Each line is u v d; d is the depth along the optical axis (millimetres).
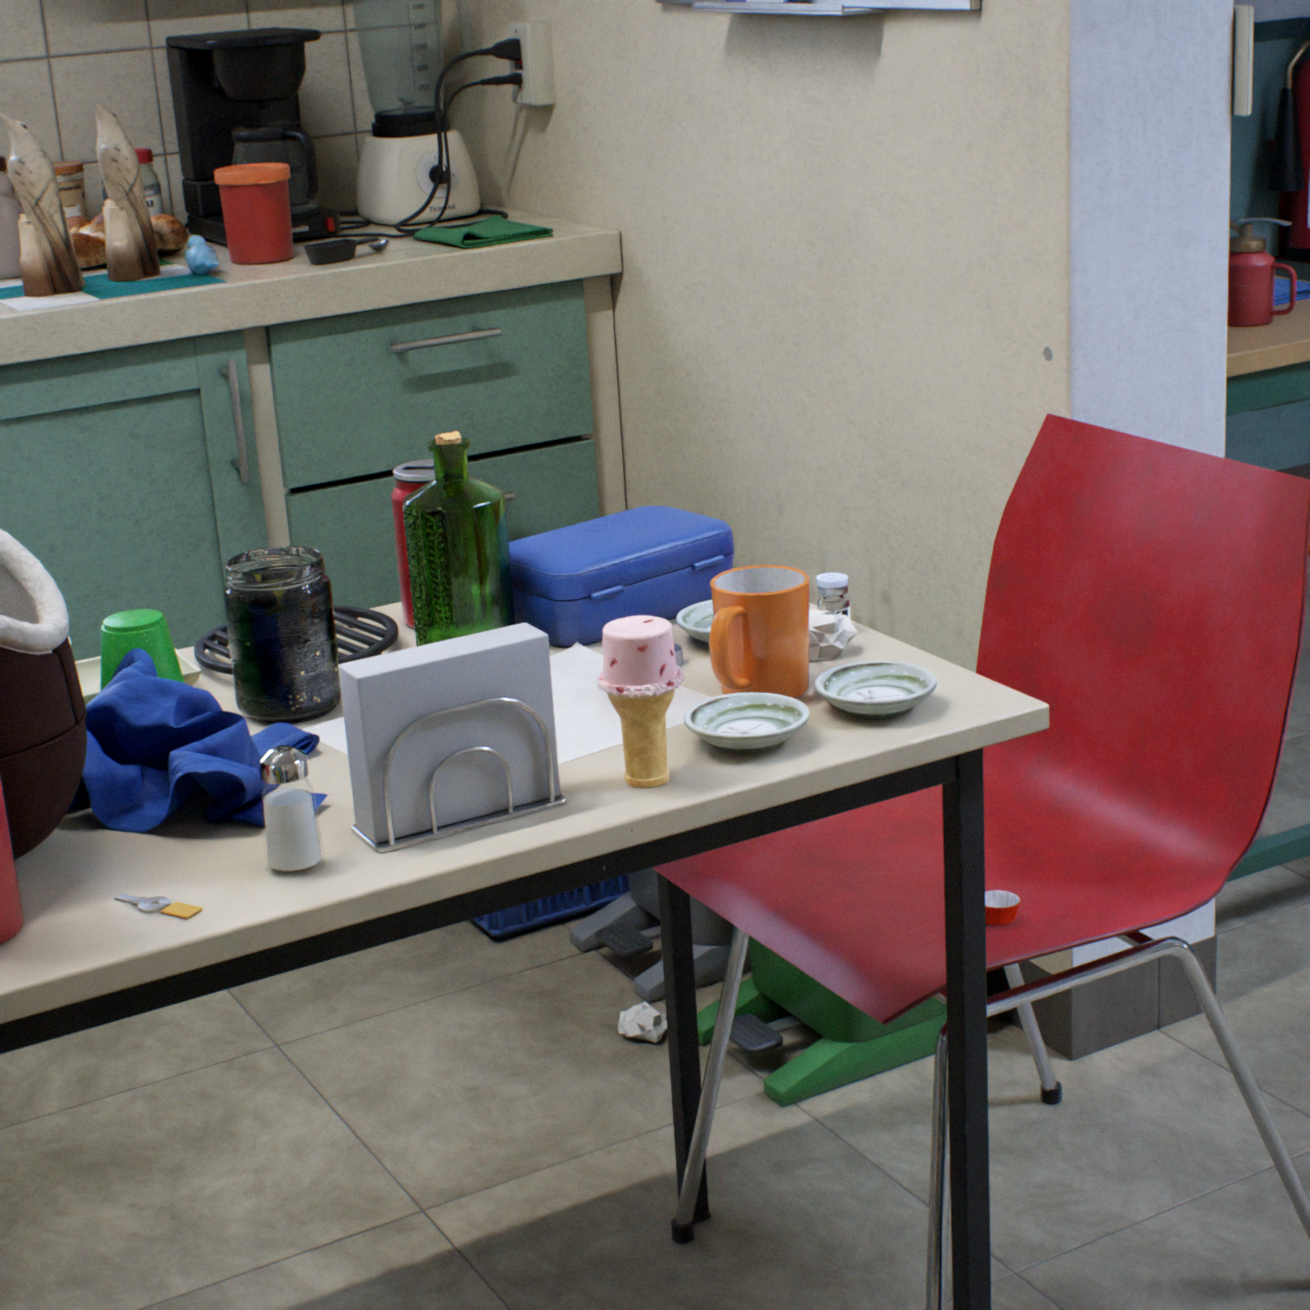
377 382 3170
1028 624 2363
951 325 2625
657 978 2931
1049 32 2367
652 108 3127
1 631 1485
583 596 1959
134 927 1484
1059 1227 2389
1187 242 2488
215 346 3041
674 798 1638
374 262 3123
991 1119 2603
